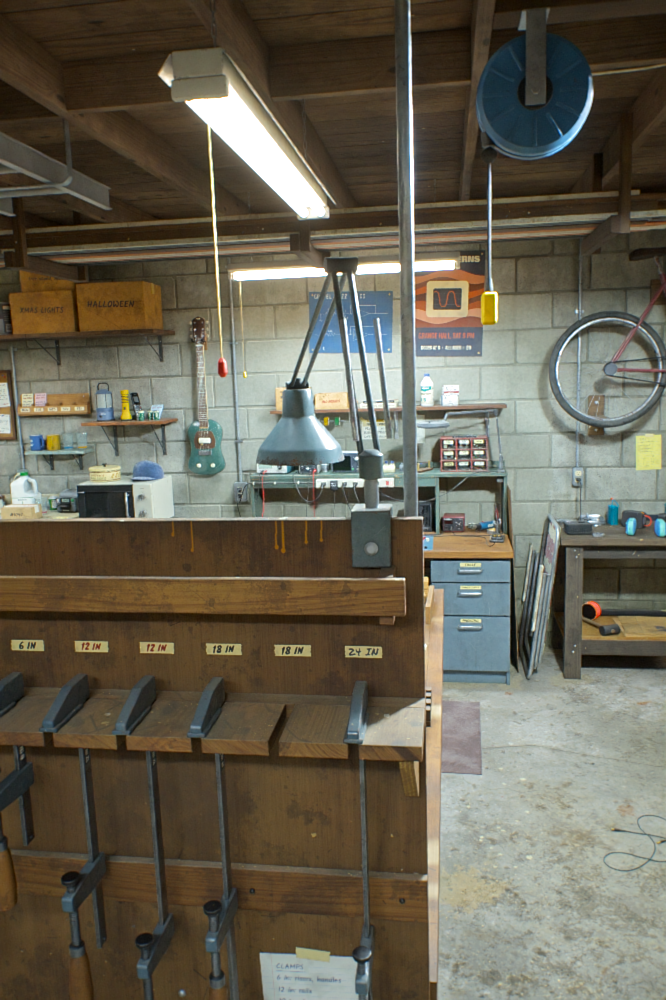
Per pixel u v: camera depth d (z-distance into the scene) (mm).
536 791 3243
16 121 2421
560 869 2744
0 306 4673
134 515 4634
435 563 4233
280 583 966
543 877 2705
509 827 3000
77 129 2972
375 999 1127
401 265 975
